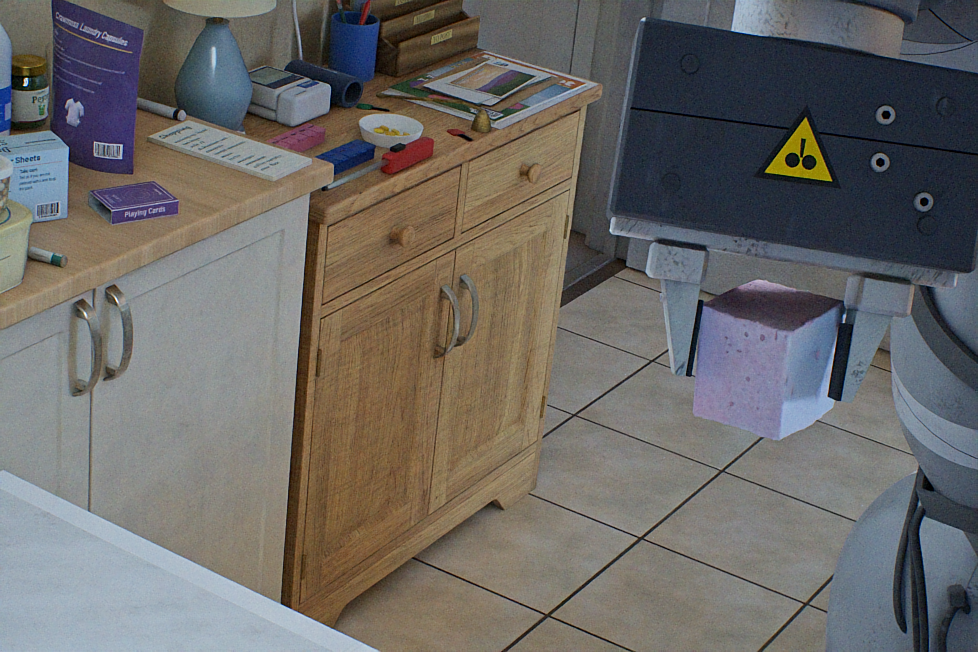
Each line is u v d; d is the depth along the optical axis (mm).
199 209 2623
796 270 4650
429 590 3547
